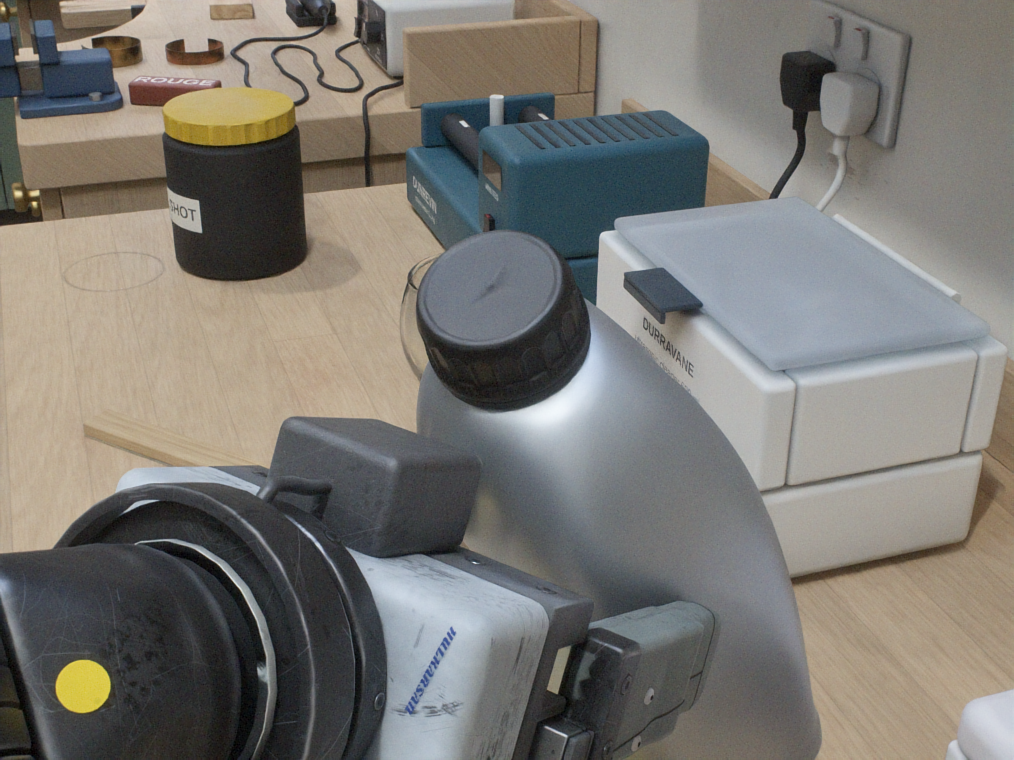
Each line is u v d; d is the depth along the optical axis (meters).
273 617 0.241
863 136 0.934
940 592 0.717
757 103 1.081
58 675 0.207
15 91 1.291
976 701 0.508
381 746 0.257
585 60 1.362
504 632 0.256
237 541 0.245
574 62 1.359
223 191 1.020
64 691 0.206
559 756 0.284
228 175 1.014
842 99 0.904
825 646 0.677
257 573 0.243
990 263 0.837
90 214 1.277
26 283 1.050
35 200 1.393
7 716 0.190
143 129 1.260
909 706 0.639
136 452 0.830
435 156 1.156
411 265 1.089
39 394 0.895
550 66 1.352
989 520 0.777
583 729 0.291
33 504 0.781
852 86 0.895
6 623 0.207
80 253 1.103
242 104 1.043
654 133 0.958
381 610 0.259
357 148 1.324
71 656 0.209
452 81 1.326
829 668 0.662
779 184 0.994
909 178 0.903
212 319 0.998
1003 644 0.679
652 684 0.315
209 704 0.222
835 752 0.611
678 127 0.972
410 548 0.281
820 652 0.672
